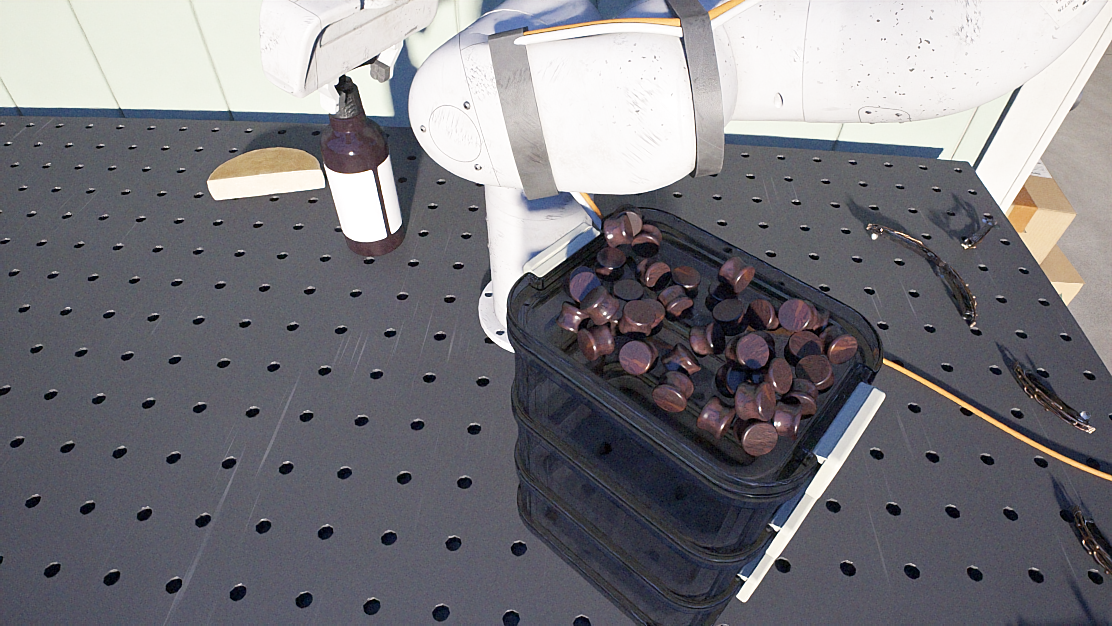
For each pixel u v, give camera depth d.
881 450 0.544
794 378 0.307
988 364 0.614
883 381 0.598
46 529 0.476
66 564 0.458
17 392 0.566
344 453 0.533
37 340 0.611
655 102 0.319
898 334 0.641
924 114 0.330
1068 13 0.260
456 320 0.642
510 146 0.372
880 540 0.487
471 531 0.488
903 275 0.704
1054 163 2.217
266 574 0.459
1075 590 0.458
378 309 0.650
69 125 0.901
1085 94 2.628
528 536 0.486
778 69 0.350
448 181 0.810
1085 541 0.485
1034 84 0.832
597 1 0.815
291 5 0.461
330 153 0.612
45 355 0.598
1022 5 0.265
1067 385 0.597
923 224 0.770
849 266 0.712
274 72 0.491
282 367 0.595
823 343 0.326
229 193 0.770
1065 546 0.483
